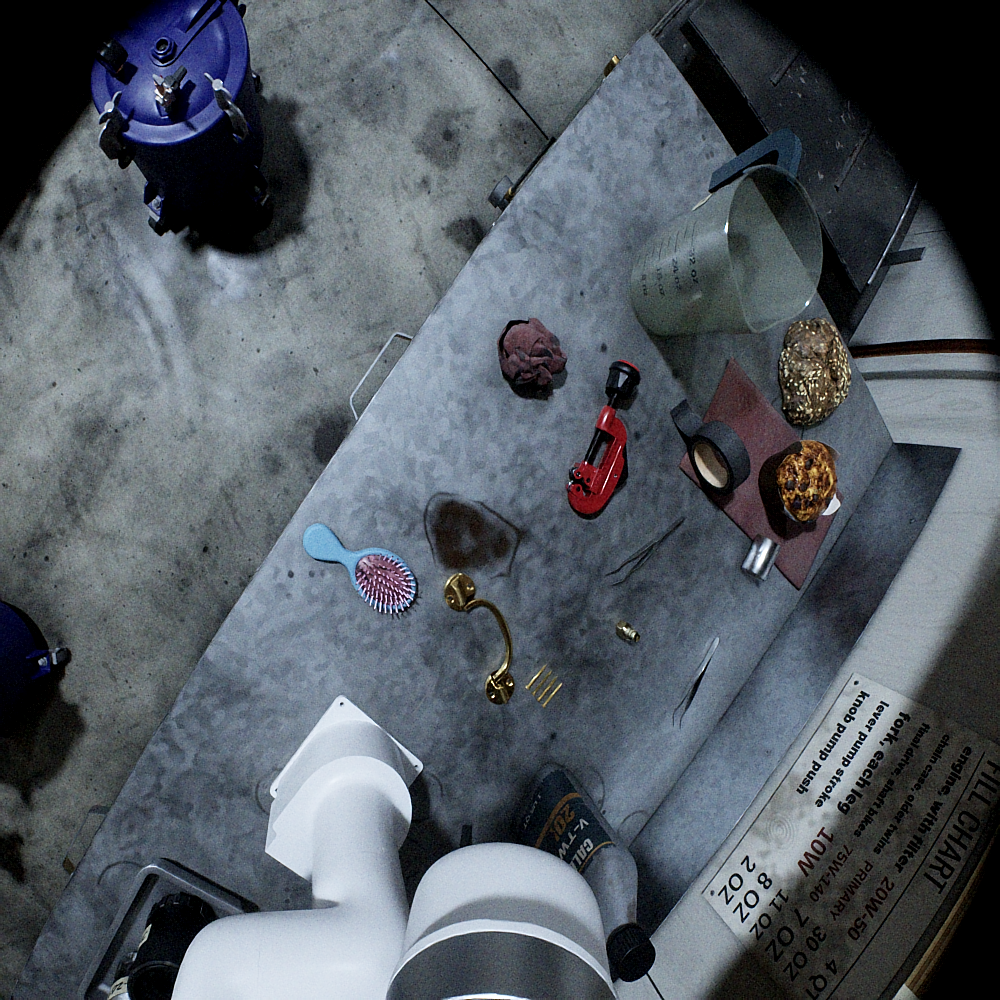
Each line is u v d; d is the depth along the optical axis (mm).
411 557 555
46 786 1363
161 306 1198
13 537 1218
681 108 519
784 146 404
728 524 642
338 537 533
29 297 1114
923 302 754
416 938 168
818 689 608
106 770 1396
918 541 591
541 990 127
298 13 1115
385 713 586
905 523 612
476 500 559
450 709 604
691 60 559
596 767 671
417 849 634
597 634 630
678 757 702
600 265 537
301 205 1224
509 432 552
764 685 676
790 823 553
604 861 497
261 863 589
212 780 555
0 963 1428
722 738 687
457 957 138
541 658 618
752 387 607
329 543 520
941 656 503
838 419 653
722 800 638
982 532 518
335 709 565
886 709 526
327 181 1225
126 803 537
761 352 604
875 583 611
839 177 573
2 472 1180
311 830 509
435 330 513
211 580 1363
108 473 1247
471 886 177
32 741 1329
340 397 1344
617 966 440
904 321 777
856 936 436
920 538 590
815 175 566
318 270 1267
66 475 1222
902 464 656
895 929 410
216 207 1113
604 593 620
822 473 564
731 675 695
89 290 1148
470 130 1274
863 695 557
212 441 1293
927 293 753
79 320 1157
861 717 547
